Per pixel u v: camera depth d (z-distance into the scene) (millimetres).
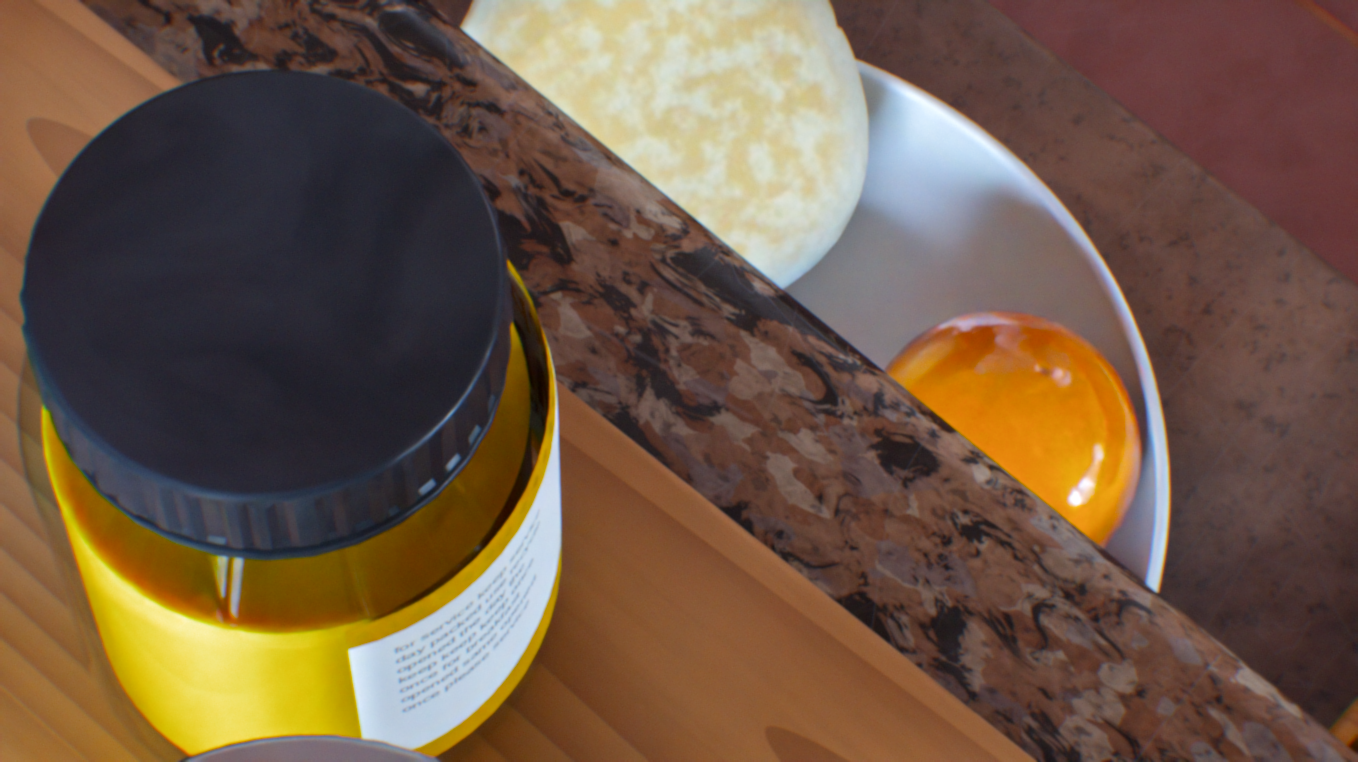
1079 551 593
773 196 1102
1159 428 1088
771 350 606
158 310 477
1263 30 1930
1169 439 1163
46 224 482
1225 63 1922
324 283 479
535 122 622
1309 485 1157
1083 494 1070
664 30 1096
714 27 1096
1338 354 1176
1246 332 1178
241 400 472
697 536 575
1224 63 1922
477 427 487
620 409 601
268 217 483
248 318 477
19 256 592
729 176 1101
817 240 1111
